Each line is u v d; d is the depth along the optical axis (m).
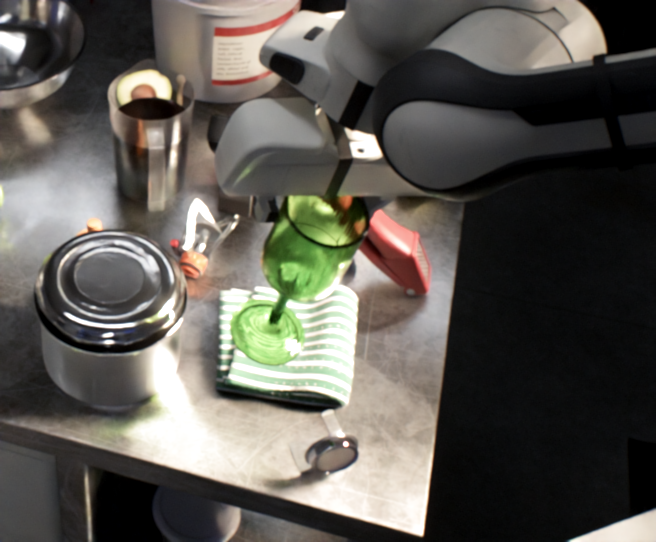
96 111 1.548
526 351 2.312
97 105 1.557
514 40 0.719
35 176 1.461
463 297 2.424
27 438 1.196
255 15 1.431
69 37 1.593
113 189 1.434
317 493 1.106
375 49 0.810
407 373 1.202
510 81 0.670
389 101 0.720
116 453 1.155
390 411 1.169
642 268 2.451
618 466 2.109
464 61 0.698
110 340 1.109
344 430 1.156
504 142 0.679
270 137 0.886
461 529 2.038
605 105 0.628
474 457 2.142
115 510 1.508
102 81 1.594
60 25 1.608
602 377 2.254
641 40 3.020
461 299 2.420
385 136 0.729
